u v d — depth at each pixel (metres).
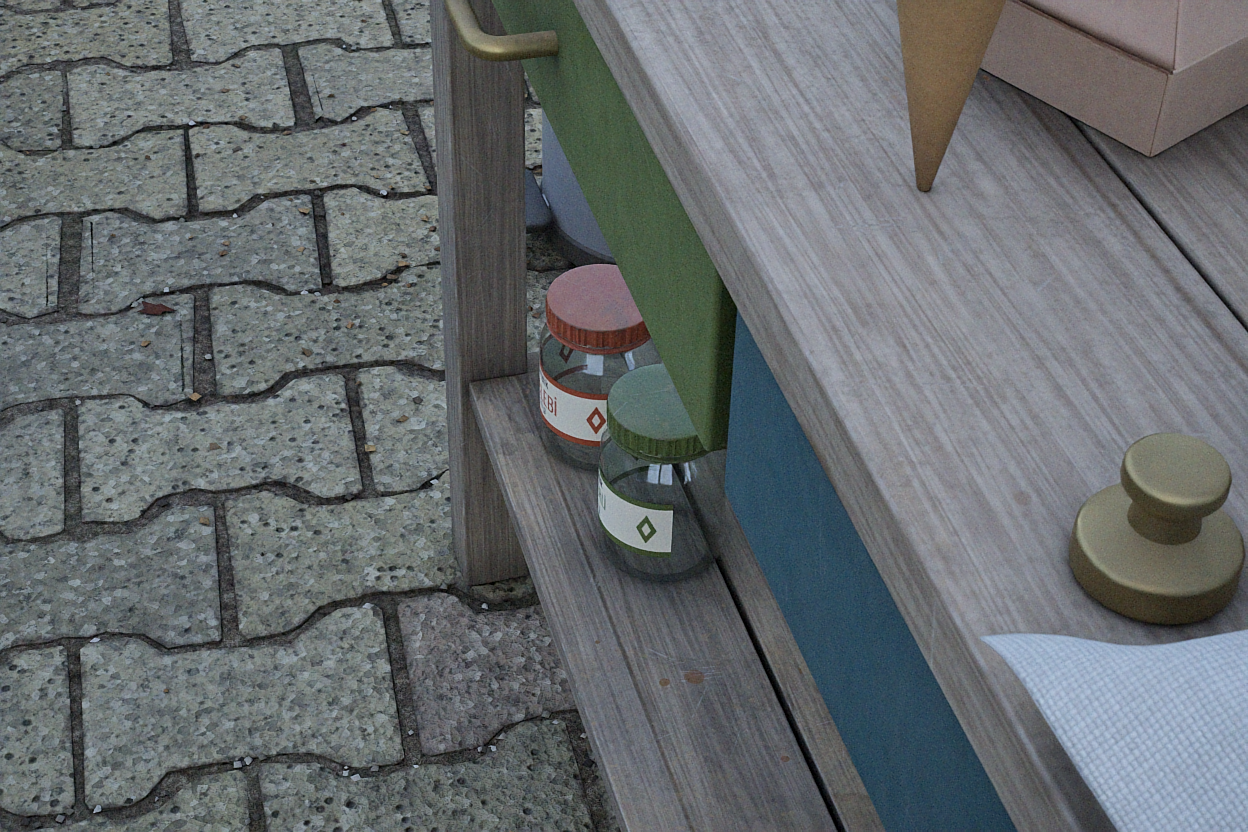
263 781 1.406
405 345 1.779
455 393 1.443
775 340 0.605
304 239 1.896
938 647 0.515
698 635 1.243
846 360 0.577
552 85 0.915
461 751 1.432
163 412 1.702
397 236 1.904
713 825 1.132
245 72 2.122
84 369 1.743
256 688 1.469
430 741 1.436
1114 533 0.502
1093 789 0.427
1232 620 0.503
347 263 1.869
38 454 1.657
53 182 1.957
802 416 0.592
